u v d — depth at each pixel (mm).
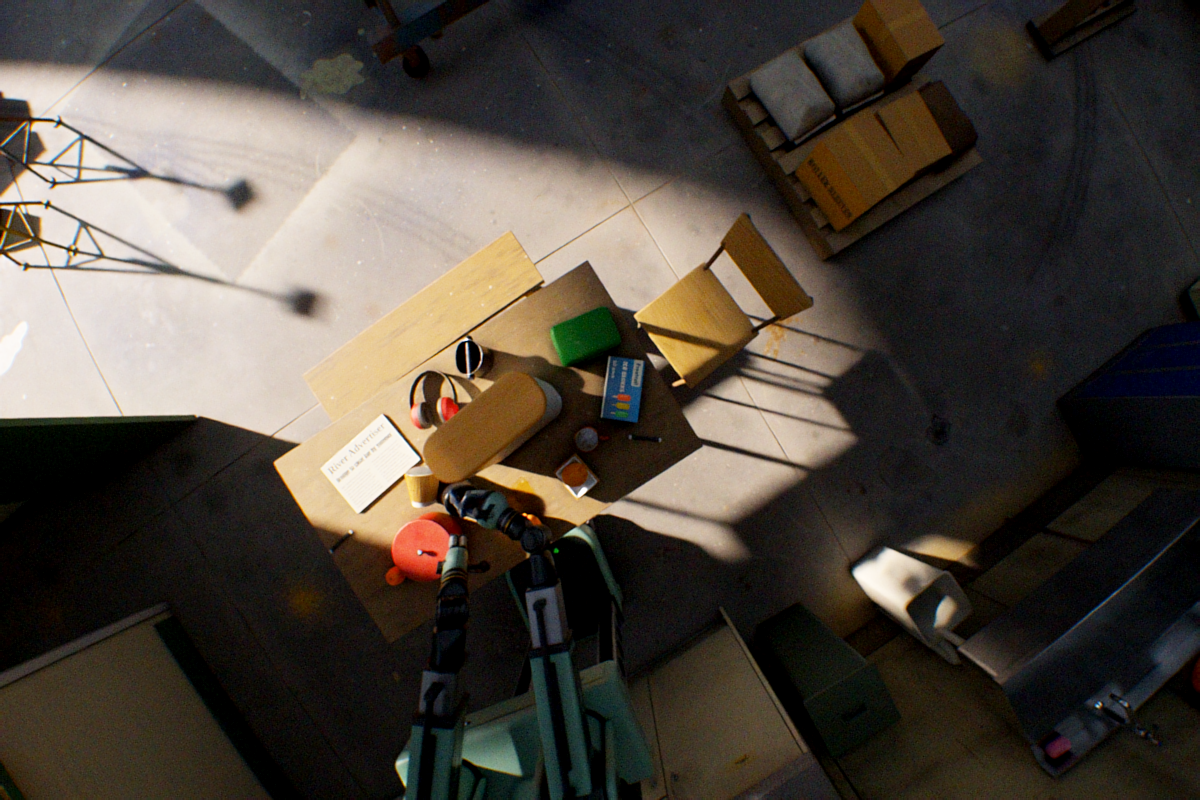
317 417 1833
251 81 1800
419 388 1112
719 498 1884
